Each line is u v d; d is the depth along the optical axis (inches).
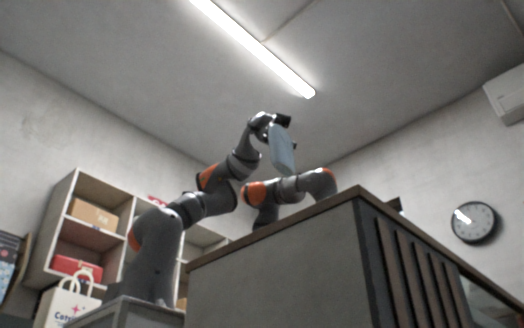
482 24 110.89
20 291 91.83
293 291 39.16
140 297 56.18
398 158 135.99
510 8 107.29
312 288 37.87
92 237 102.89
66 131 118.65
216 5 105.72
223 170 77.27
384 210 41.29
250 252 45.58
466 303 47.55
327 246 38.91
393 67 121.55
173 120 137.04
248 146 75.61
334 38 113.66
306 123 138.91
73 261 93.16
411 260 41.63
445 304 42.12
